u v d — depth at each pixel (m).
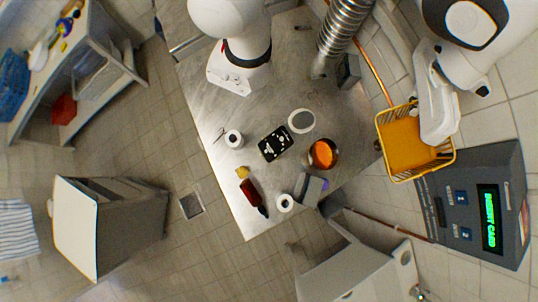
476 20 0.078
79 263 0.593
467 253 0.233
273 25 0.587
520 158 0.122
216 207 1.477
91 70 1.411
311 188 0.433
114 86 1.377
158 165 1.519
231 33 0.238
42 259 0.721
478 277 0.242
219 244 1.445
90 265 0.593
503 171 0.136
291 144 0.519
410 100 0.312
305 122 0.512
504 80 0.134
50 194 1.067
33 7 0.502
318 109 0.553
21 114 0.673
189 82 0.570
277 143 0.518
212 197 1.486
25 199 0.751
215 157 0.544
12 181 0.655
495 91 0.160
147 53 1.641
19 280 0.448
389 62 0.447
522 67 0.093
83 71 1.380
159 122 1.559
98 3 0.905
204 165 1.513
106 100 1.365
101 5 0.950
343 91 0.558
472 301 0.252
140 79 1.432
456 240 0.273
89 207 0.624
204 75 0.571
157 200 1.231
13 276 0.415
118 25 1.224
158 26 1.456
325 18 0.460
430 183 0.348
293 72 0.567
